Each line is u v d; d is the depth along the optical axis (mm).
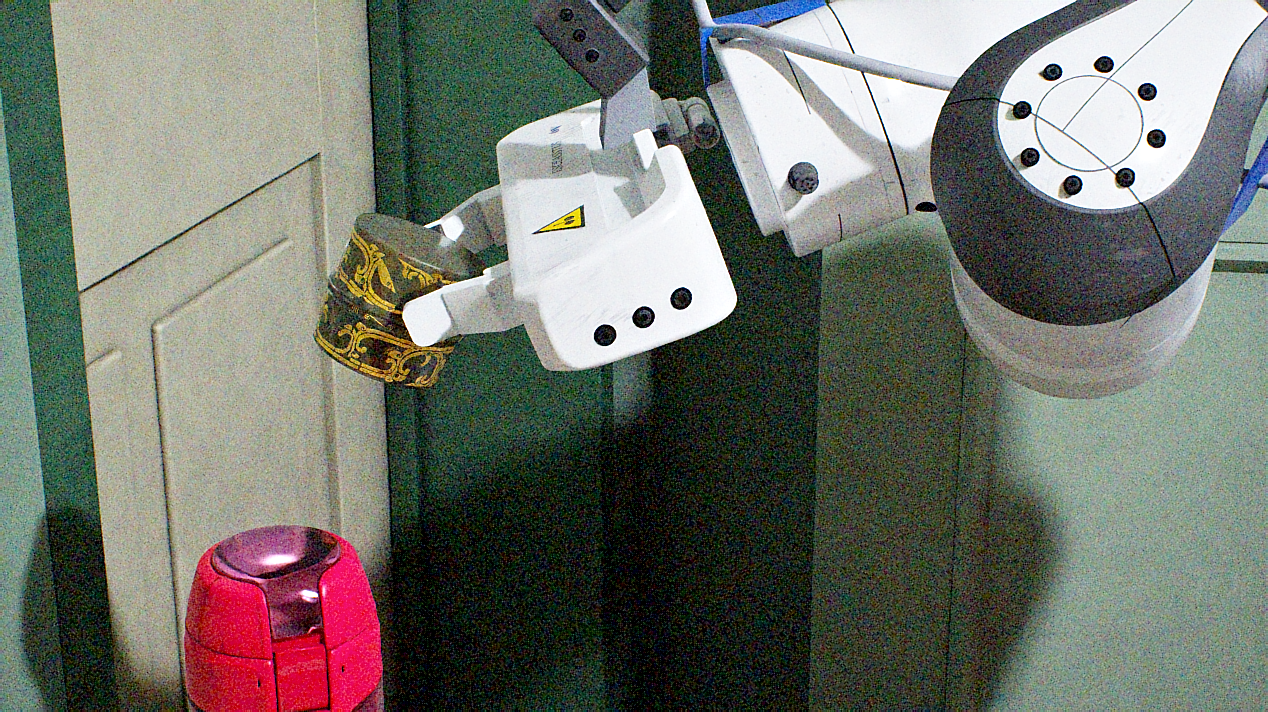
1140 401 1700
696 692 2151
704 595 2110
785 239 1958
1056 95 693
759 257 1972
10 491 1042
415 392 1988
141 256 1570
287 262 1782
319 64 1791
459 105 1886
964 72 727
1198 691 1781
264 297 1749
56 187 1053
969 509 1742
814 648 1810
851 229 828
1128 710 1796
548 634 2044
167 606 1664
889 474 1746
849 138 800
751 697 2133
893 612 1789
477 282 800
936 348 1703
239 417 1729
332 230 1849
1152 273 693
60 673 1104
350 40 1844
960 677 1796
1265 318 1663
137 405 1588
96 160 1475
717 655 2129
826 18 818
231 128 1656
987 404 1715
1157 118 688
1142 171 683
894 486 1749
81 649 1122
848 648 1806
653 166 796
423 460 2021
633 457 2059
